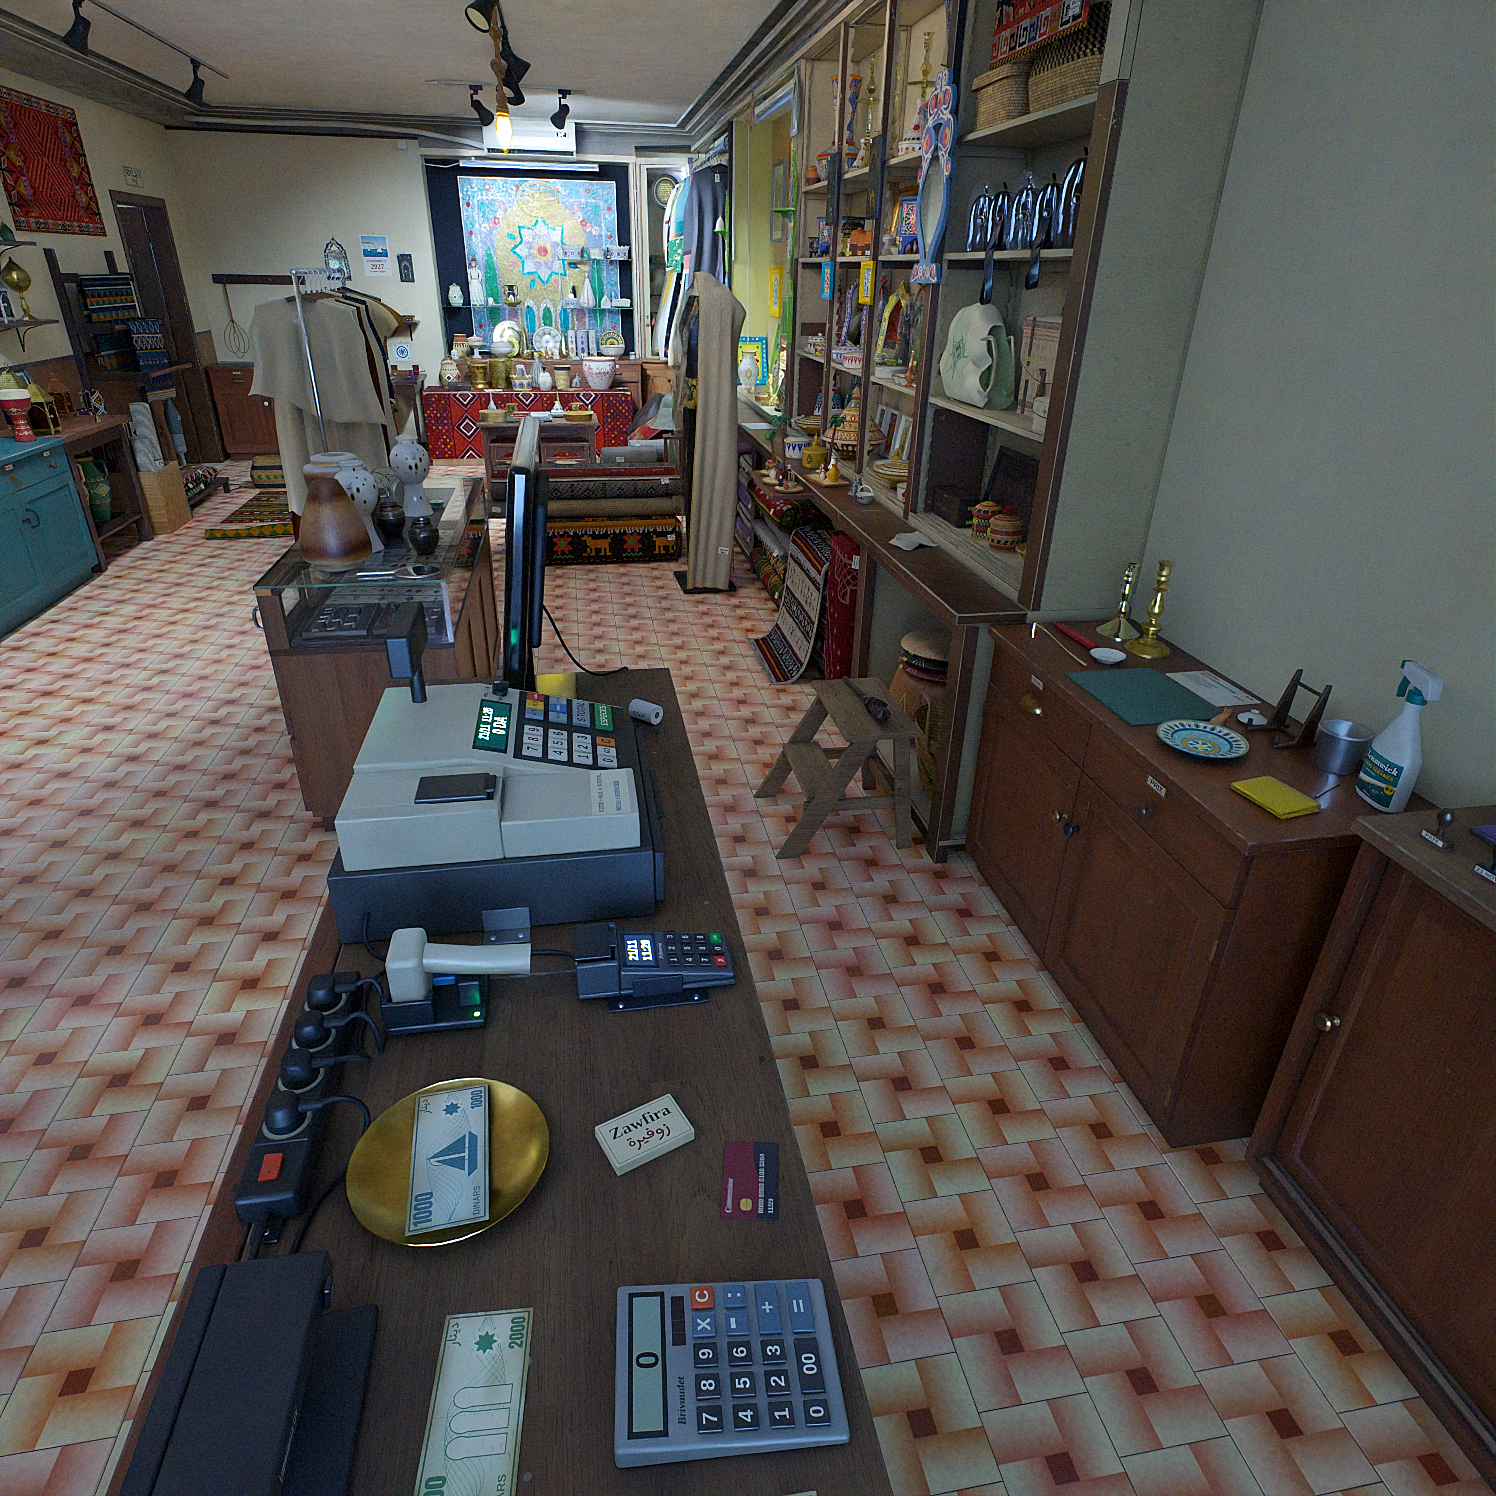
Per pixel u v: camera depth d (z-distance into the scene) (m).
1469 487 1.671
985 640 2.715
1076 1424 1.553
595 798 1.229
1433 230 1.708
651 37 5.324
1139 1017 2.047
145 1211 1.871
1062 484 2.504
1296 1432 1.549
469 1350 0.755
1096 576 2.647
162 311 8.126
